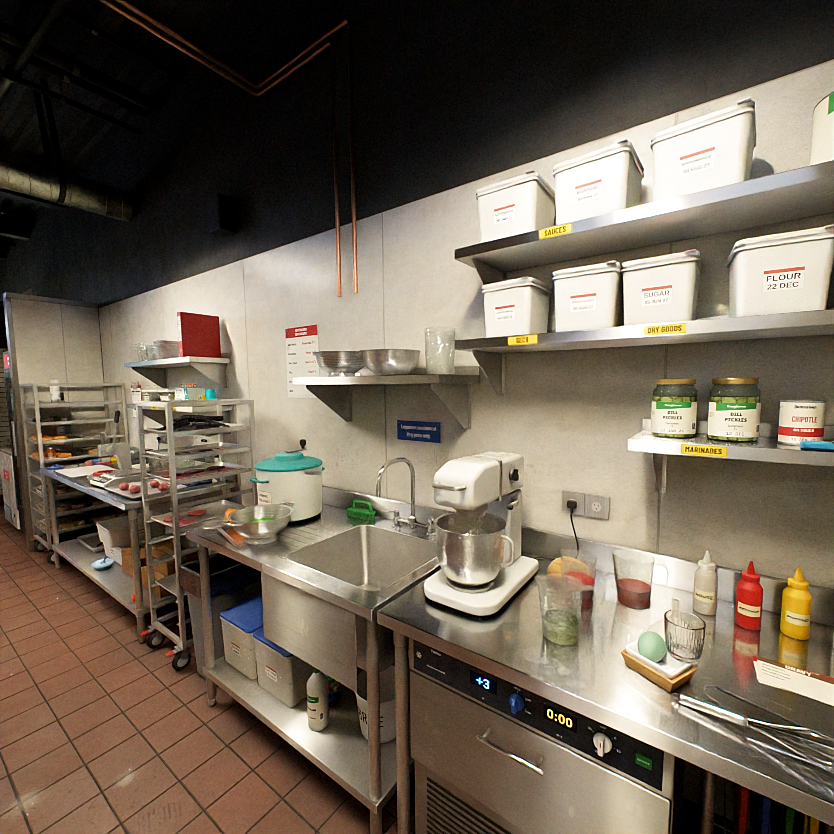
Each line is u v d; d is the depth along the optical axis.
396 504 2.058
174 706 2.044
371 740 1.352
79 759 1.757
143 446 2.417
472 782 1.129
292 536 1.867
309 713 1.648
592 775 0.930
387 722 1.574
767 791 0.712
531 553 1.655
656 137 1.108
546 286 1.446
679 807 1.149
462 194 1.737
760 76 1.161
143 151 3.440
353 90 2.045
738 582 1.156
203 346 2.826
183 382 3.342
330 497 2.349
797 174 0.930
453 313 1.808
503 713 1.054
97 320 4.335
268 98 2.434
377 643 1.331
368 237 2.062
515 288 1.388
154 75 3.107
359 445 2.213
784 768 0.725
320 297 2.303
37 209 5.341
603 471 1.491
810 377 1.149
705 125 1.035
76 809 1.552
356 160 2.069
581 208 1.231
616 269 1.194
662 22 1.285
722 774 0.749
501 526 1.343
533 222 1.326
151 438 3.798
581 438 1.528
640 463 1.418
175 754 1.776
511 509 1.369
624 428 1.439
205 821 1.501
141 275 3.651
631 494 1.442
